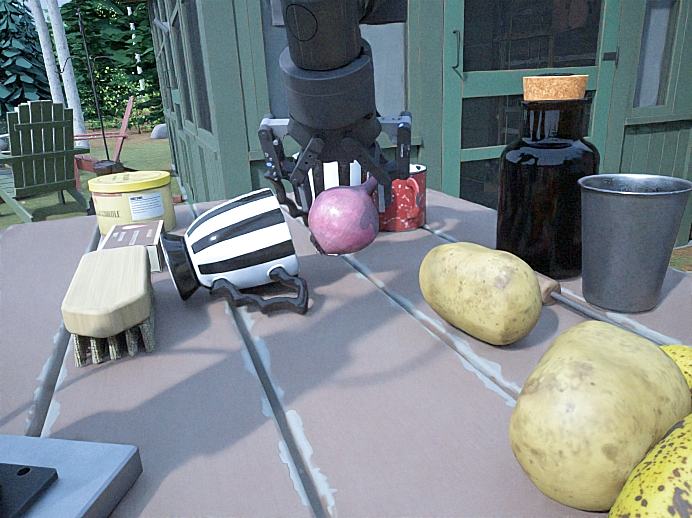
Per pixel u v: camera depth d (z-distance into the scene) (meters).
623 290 0.415
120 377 0.370
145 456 0.288
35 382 0.367
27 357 0.404
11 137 3.841
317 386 0.345
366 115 0.434
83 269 0.446
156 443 0.298
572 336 0.244
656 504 0.179
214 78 1.737
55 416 0.328
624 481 0.204
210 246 0.454
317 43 0.371
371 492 0.253
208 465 0.278
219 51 1.719
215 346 0.408
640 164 2.576
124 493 0.253
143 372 0.375
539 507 0.240
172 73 4.092
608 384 0.210
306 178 0.508
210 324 0.447
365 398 0.329
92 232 0.769
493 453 0.275
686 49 2.446
